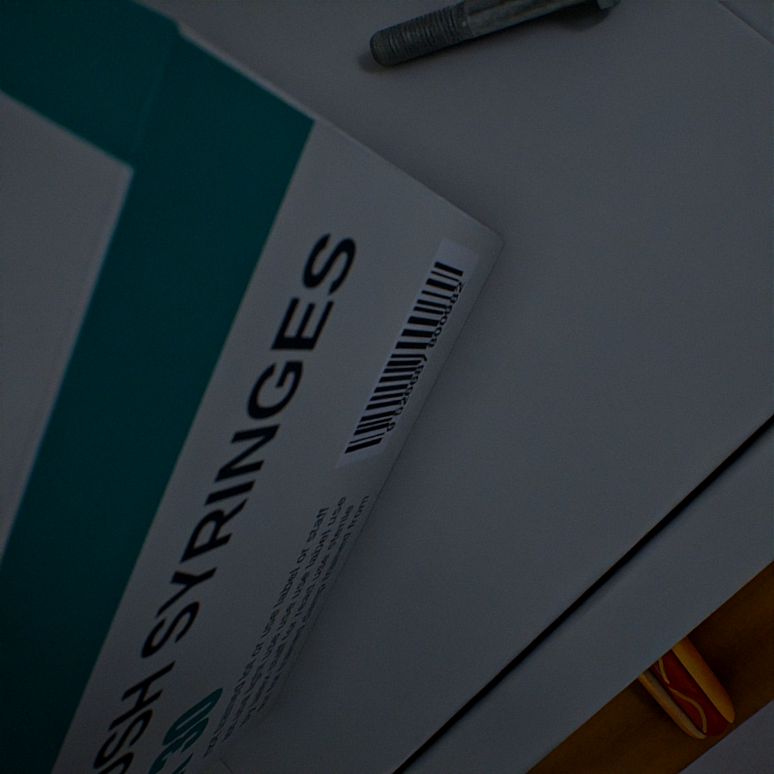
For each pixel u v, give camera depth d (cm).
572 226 18.3
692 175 17.2
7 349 7.5
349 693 22.2
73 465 8.3
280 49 20.4
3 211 7.3
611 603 19.3
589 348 18.5
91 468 8.7
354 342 13.6
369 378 15.3
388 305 14.1
